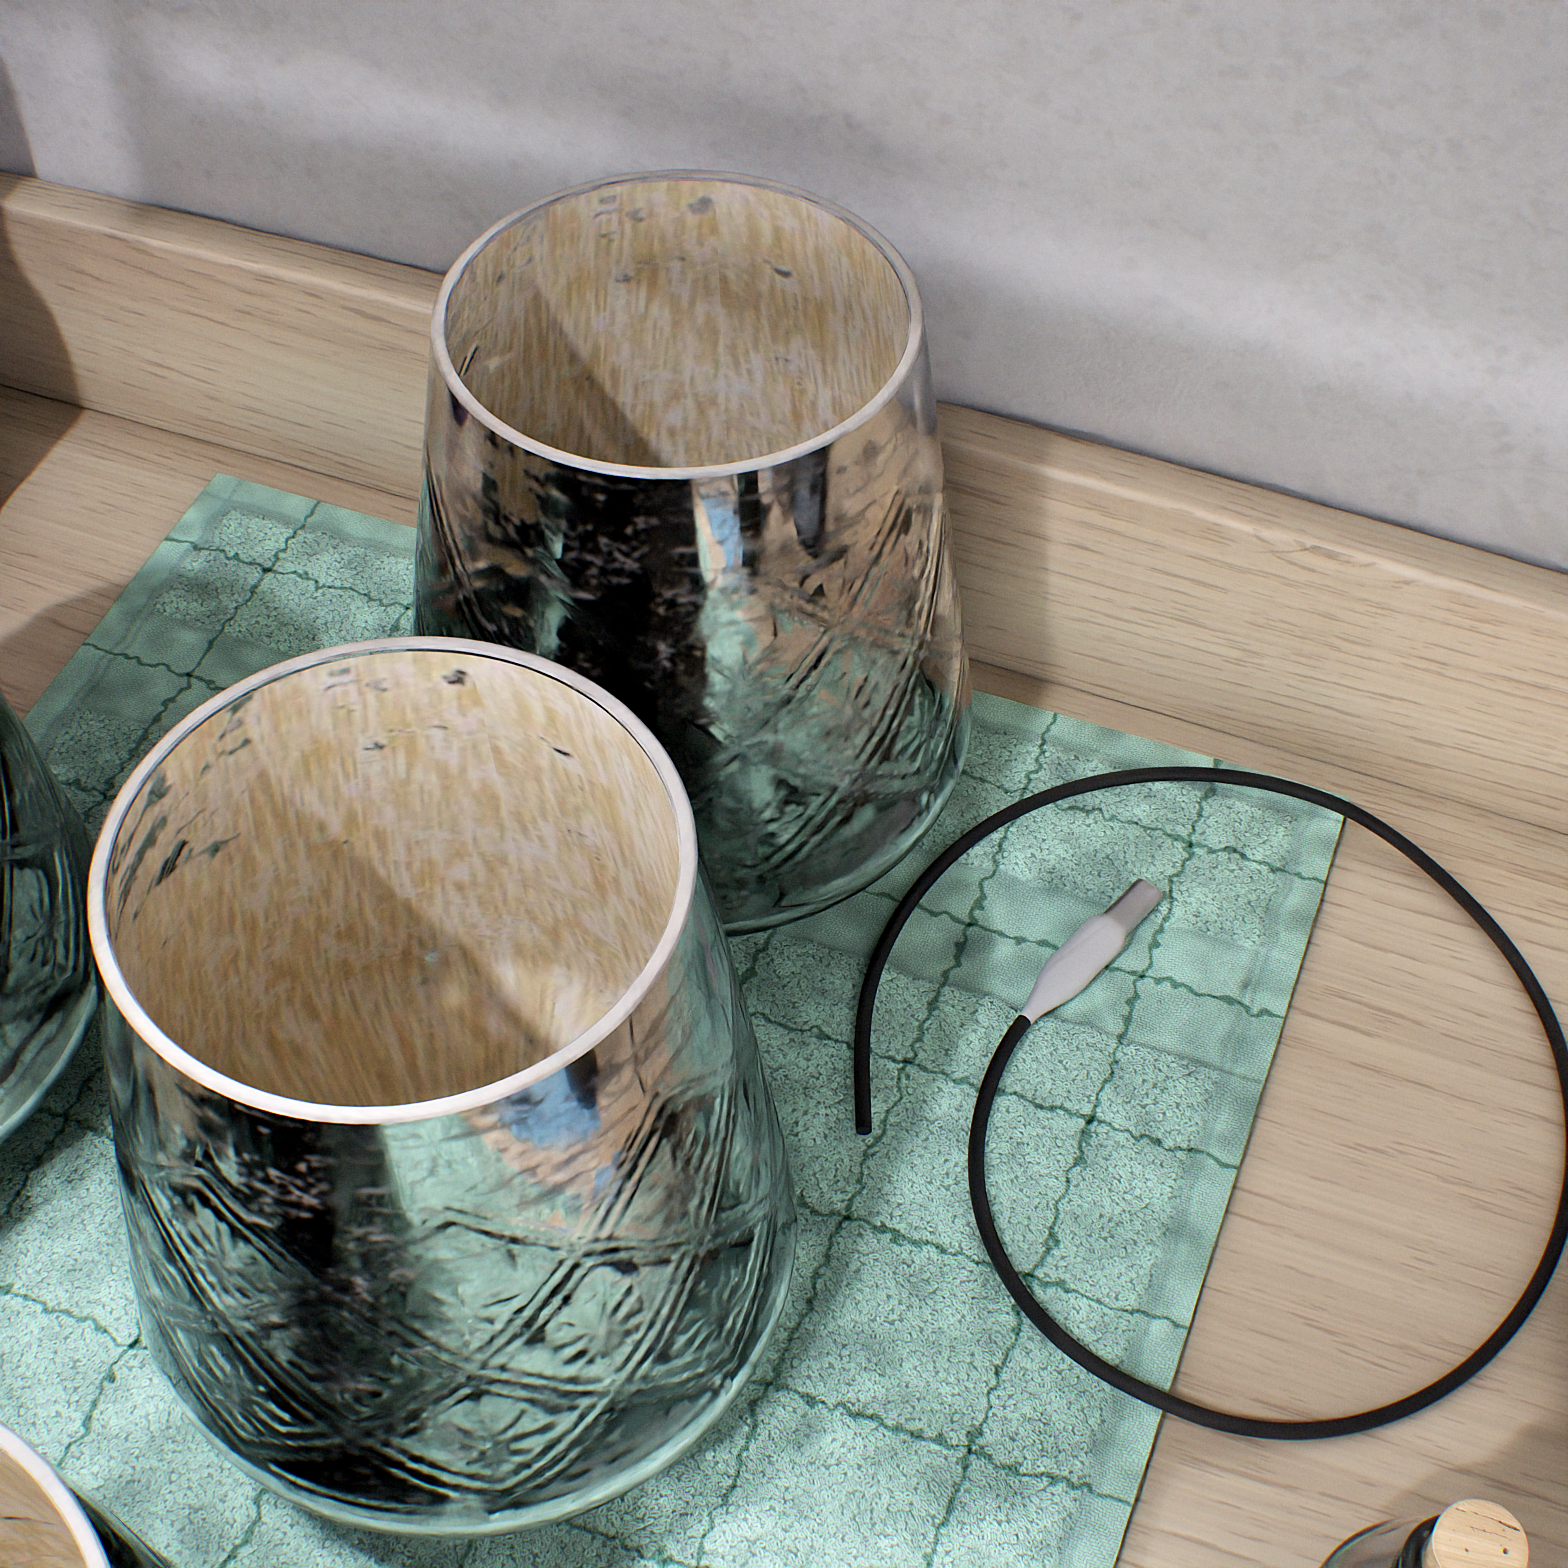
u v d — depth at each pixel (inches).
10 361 25.62
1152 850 21.57
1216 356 20.33
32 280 24.46
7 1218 18.93
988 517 21.81
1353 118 18.07
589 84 20.72
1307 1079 20.15
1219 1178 19.32
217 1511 17.31
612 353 20.46
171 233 23.40
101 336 24.71
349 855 17.36
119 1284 18.56
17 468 25.15
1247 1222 19.23
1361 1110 19.94
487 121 21.48
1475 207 18.22
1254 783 21.97
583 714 15.36
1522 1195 19.38
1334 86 17.93
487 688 15.66
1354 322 19.50
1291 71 17.98
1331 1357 18.41
